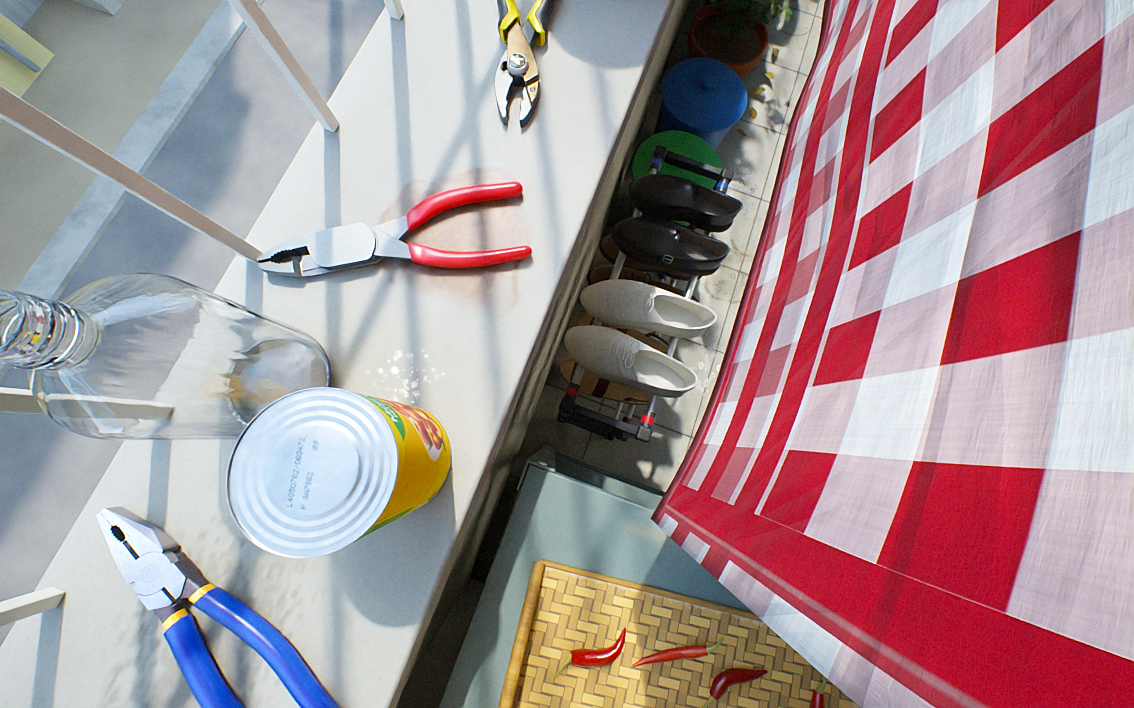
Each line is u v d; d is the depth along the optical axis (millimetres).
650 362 759
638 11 382
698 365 1344
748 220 1465
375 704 257
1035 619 70
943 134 157
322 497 186
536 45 368
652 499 790
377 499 188
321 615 266
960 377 109
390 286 314
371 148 338
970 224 129
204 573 267
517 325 313
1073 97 110
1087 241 93
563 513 428
